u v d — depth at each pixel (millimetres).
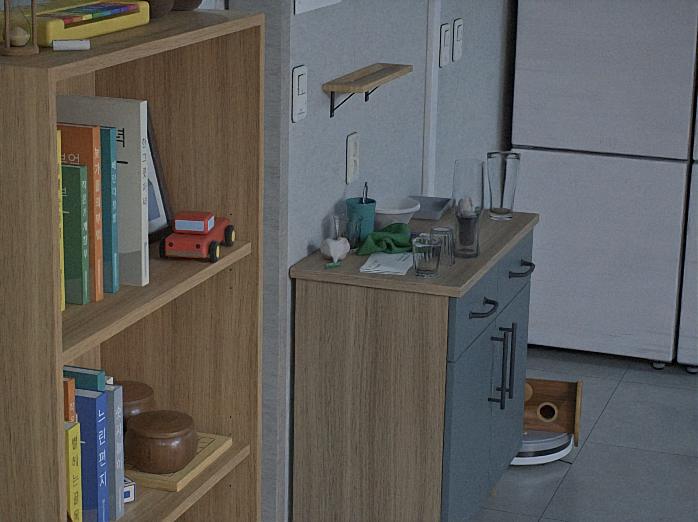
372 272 3714
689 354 5479
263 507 3843
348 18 3955
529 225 4216
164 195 2701
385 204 4159
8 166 2022
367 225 3962
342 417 3799
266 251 3678
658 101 5308
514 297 4202
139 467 2601
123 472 2470
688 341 5469
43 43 2143
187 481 2608
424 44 4591
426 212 4213
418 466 3763
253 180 2664
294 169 3713
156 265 2536
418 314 3671
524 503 4443
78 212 2284
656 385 5413
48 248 2031
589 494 4513
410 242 3899
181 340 2782
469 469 3923
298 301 3764
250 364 2749
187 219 2551
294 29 3619
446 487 3754
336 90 3819
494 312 3800
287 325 3779
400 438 3761
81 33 2216
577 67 5370
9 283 2063
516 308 4230
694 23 5209
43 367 2076
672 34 5241
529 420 4724
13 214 2036
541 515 4368
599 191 5447
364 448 3799
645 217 5416
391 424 3760
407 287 3653
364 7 4060
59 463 2107
